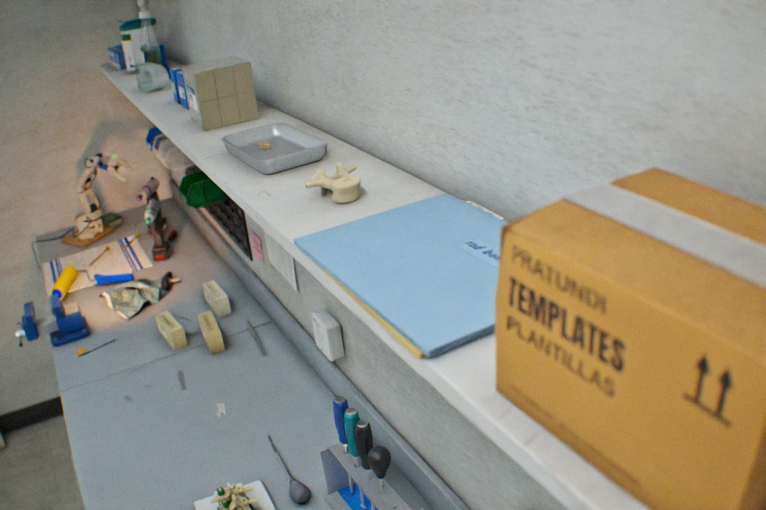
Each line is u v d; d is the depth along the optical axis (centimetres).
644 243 44.6
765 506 38.0
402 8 94.2
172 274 236.5
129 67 222.8
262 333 196.8
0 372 298.9
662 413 39.7
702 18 52.1
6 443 301.2
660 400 39.6
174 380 179.2
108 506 137.7
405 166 107.0
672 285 39.5
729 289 38.3
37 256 291.1
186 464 149.2
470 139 89.1
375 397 148.4
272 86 151.6
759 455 33.6
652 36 57.7
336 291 77.2
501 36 77.1
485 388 57.2
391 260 77.2
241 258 224.8
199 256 247.6
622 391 42.7
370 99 111.1
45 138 275.9
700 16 52.2
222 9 170.3
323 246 82.1
